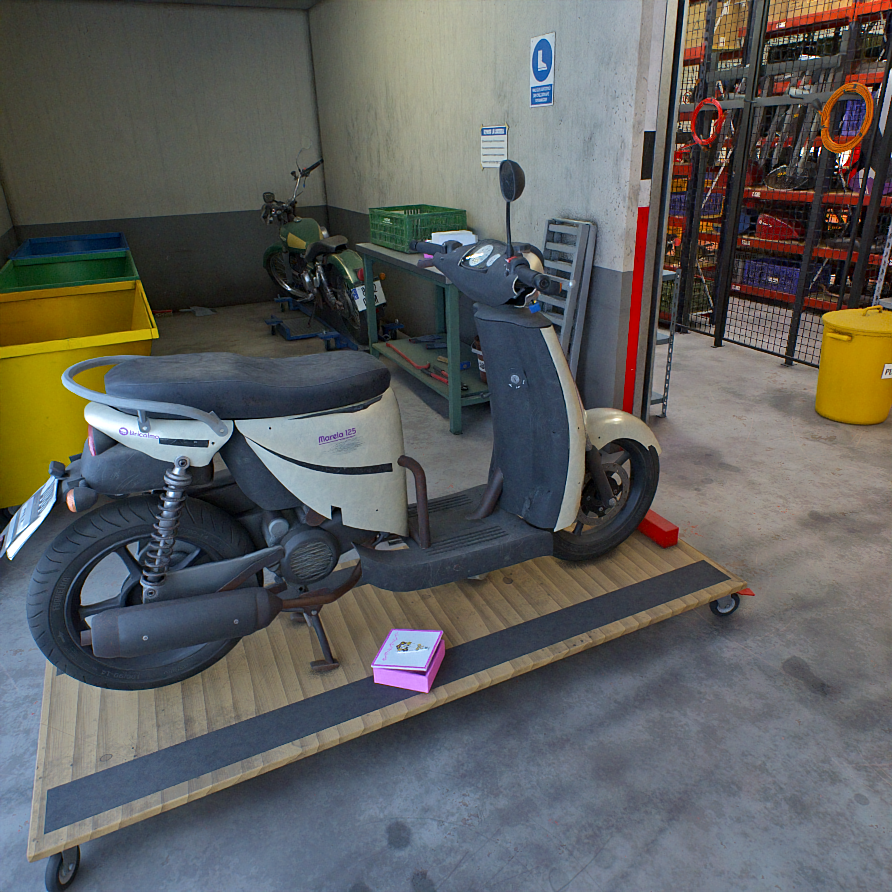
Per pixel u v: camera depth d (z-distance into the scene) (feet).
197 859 5.039
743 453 11.074
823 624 7.203
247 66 20.429
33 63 18.282
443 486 10.339
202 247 21.641
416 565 5.931
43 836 4.698
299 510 5.786
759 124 15.282
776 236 19.956
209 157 20.840
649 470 7.373
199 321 20.743
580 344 10.964
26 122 18.653
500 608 6.806
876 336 11.207
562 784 5.520
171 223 21.026
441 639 6.162
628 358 10.649
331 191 22.060
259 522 5.909
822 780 5.487
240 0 19.105
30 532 4.646
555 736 5.963
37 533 9.436
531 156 11.524
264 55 20.519
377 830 5.203
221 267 22.093
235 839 5.173
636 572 7.296
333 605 6.935
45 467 8.872
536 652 6.209
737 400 13.261
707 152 16.055
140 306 10.854
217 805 5.445
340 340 18.238
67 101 18.875
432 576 6.012
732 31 14.544
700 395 13.577
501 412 6.285
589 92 9.889
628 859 4.936
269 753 5.271
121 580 8.338
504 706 6.295
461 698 6.401
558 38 10.277
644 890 4.732
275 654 6.294
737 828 5.131
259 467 5.147
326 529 5.746
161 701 5.804
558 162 10.882
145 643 4.853
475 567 6.188
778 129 19.410
